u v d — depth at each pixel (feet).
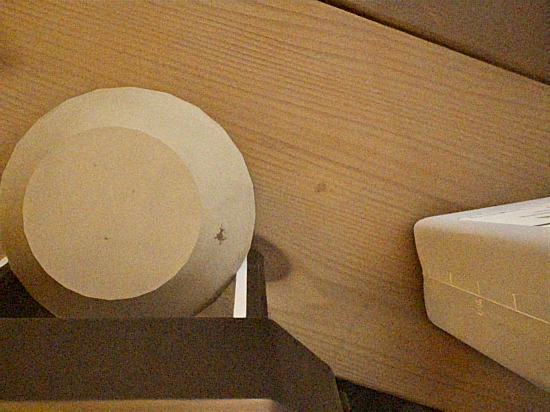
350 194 0.775
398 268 0.781
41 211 0.374
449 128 0.785
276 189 0.766
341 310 0.775
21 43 0.737
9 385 0.235
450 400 0.789
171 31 0.753
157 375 0.243
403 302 0.782
